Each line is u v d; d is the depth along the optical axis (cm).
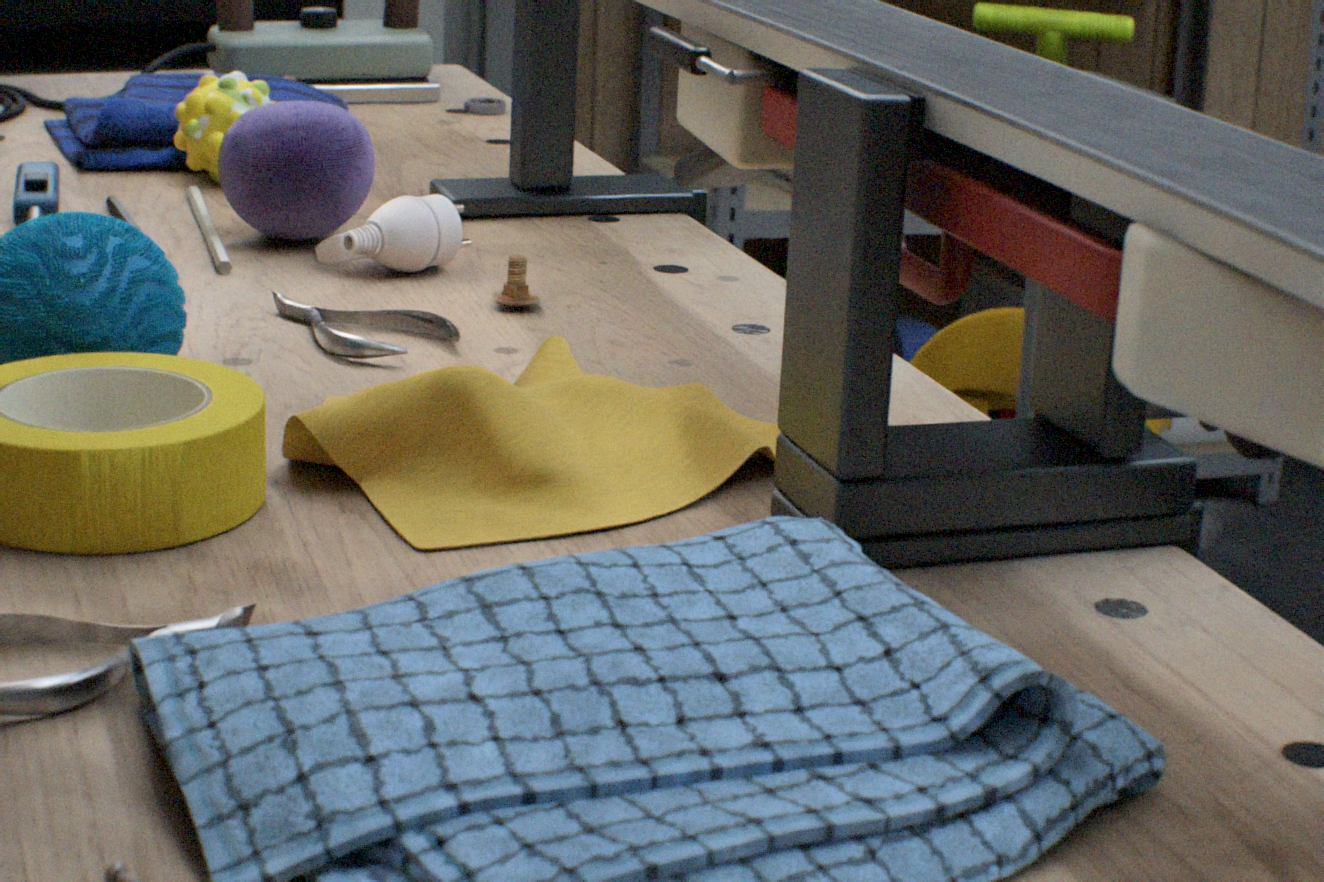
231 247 120.1
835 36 83.9
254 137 117.6
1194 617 76.0
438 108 163.6
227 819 56.4
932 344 282.3
